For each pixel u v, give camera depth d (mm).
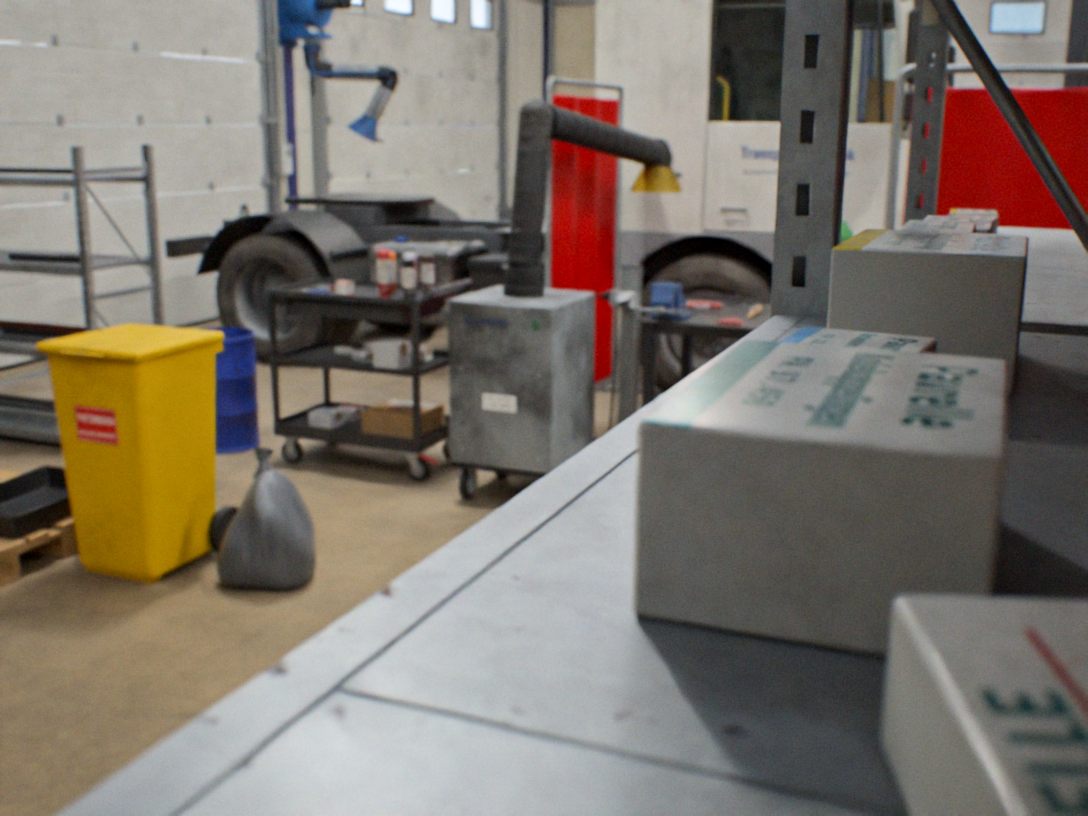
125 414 4174
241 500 5356
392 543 4820
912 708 218
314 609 4152
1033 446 481
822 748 244
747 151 6658
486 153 15024
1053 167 746
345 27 11708
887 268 581
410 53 12965
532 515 391
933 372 358
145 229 9340
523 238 5160
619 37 6805
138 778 230
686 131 6771
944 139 4274
